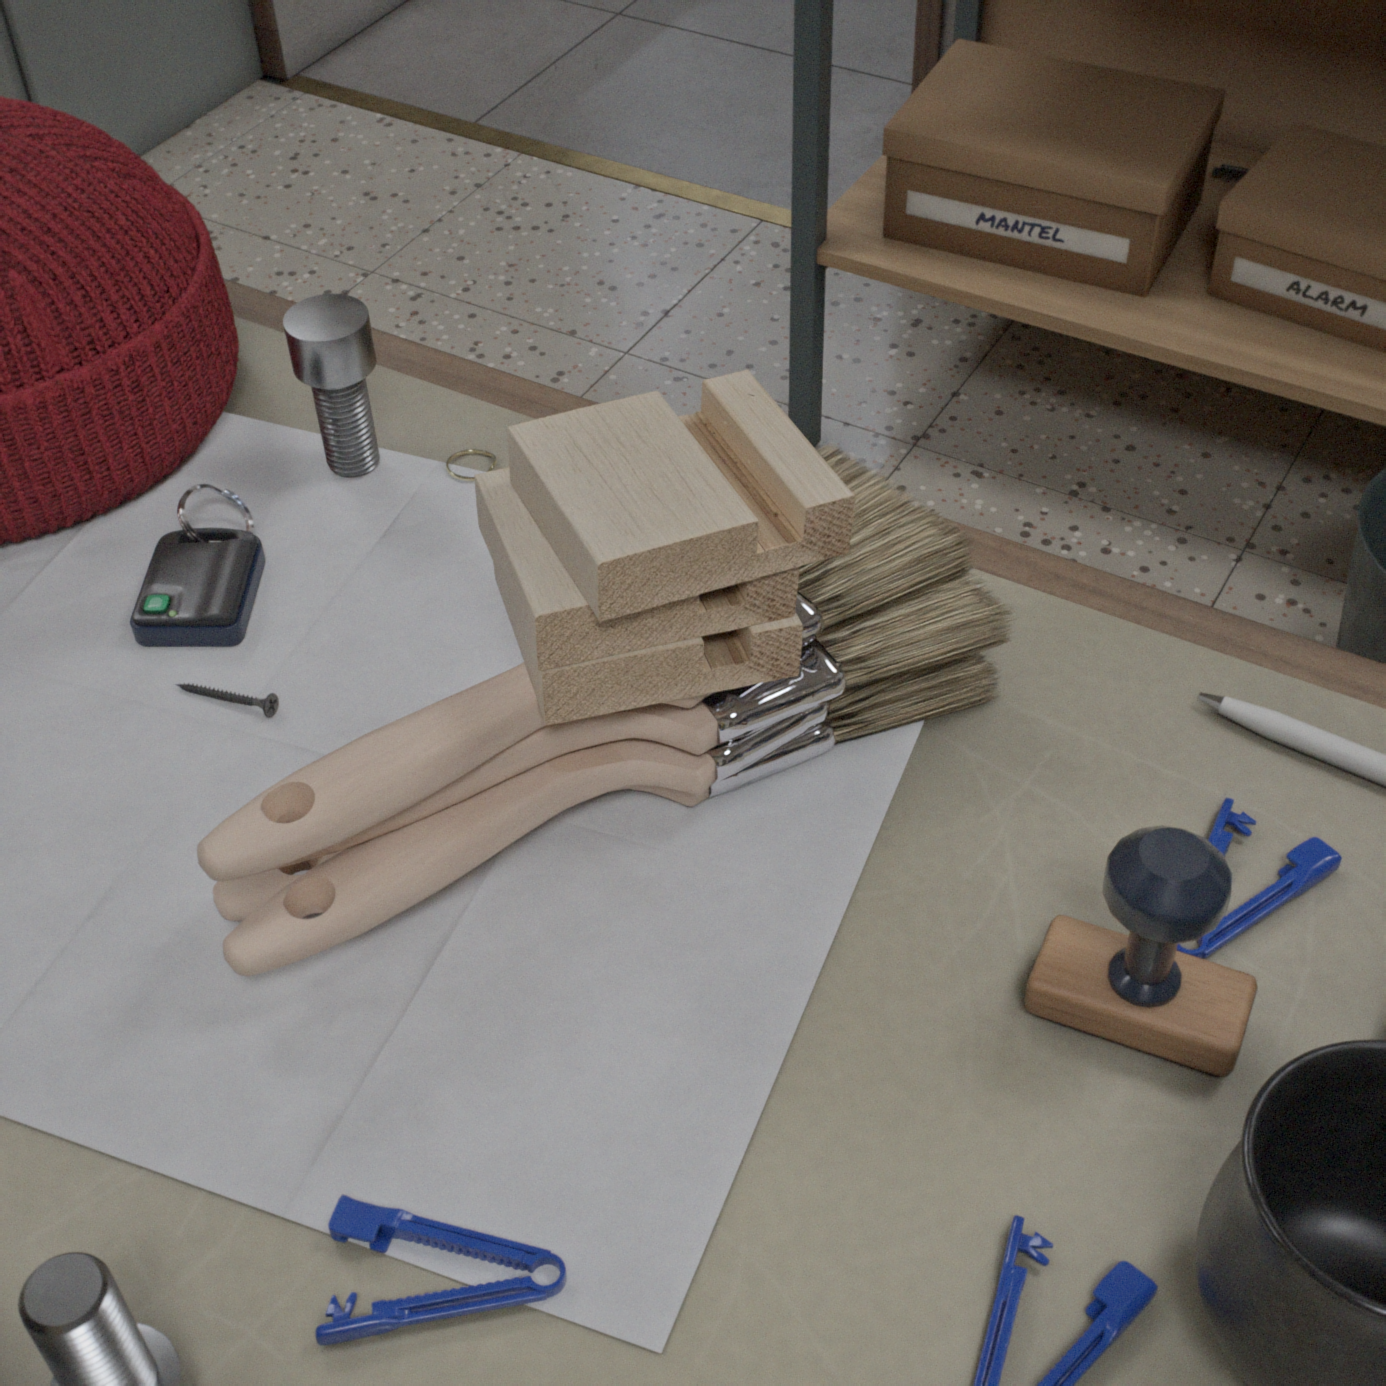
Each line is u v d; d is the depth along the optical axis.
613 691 0.518
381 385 0.741
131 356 0.651
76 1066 0.515
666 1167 0.488
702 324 2.394
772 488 0.513
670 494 0.498
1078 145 1.893
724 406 0.529
